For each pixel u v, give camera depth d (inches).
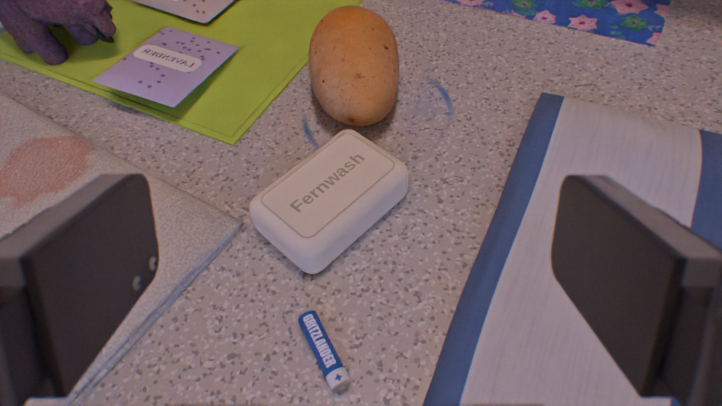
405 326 10.64
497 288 10.68
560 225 3.96
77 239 2.93
